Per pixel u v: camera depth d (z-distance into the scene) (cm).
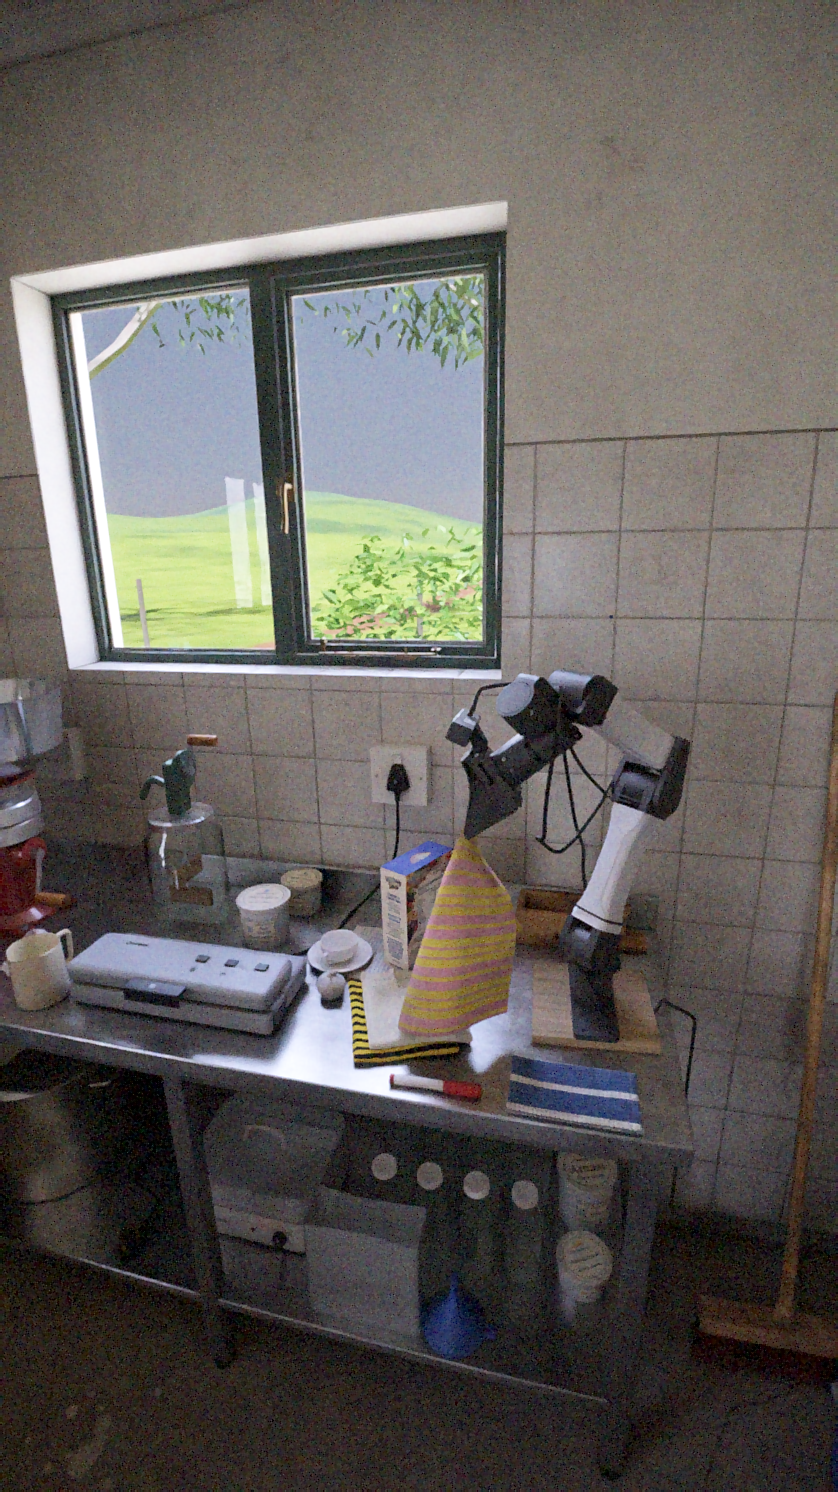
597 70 98.2
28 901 137.3
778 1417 115.9
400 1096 92.0
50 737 129.7
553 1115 87.4
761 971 131.2
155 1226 134.2
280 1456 112.6
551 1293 120.5
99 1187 142.9
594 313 107.5
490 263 118.3
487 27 100.0
